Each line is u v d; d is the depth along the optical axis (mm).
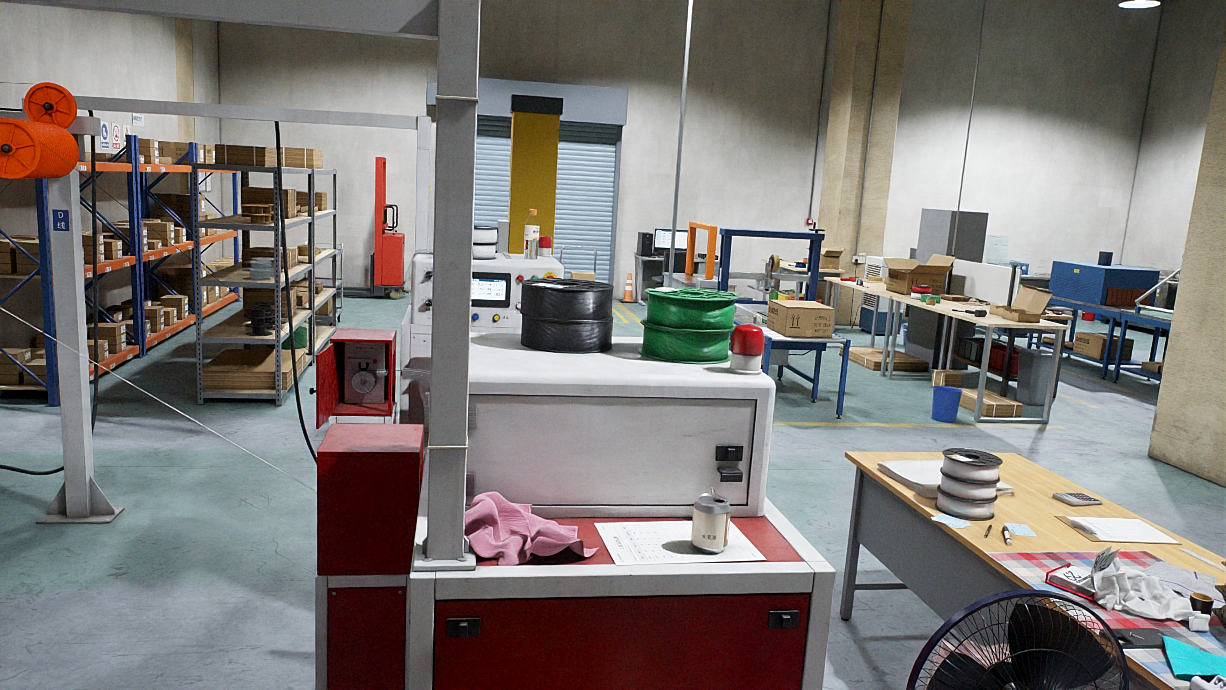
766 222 14336
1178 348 6534
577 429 1662
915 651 3643
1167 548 2904
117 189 9039
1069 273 10344
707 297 1813
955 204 14792
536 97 6450
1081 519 3117
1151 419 8032
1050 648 1742
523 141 6505
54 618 3506
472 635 1435
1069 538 2941
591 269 13955
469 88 1313
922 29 14135
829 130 12853
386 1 1279
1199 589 2573
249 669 3232
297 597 3792
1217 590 2591
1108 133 14984
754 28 13714
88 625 3469
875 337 11849
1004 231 15025
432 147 13296
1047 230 15148
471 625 1431
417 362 3762
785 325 7178
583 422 1661
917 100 14346
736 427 1711
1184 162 14172
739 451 1718
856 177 12391
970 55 14342
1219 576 2701
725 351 1849
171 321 9121
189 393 6985
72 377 4328
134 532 4349
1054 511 3195
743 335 1713
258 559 4133
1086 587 2493
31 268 6343
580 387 1645
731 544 1606
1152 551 2870
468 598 1424
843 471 5978
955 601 3039
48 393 6394
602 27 13353
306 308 8217
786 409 7604
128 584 3819
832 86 12790
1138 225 15096
